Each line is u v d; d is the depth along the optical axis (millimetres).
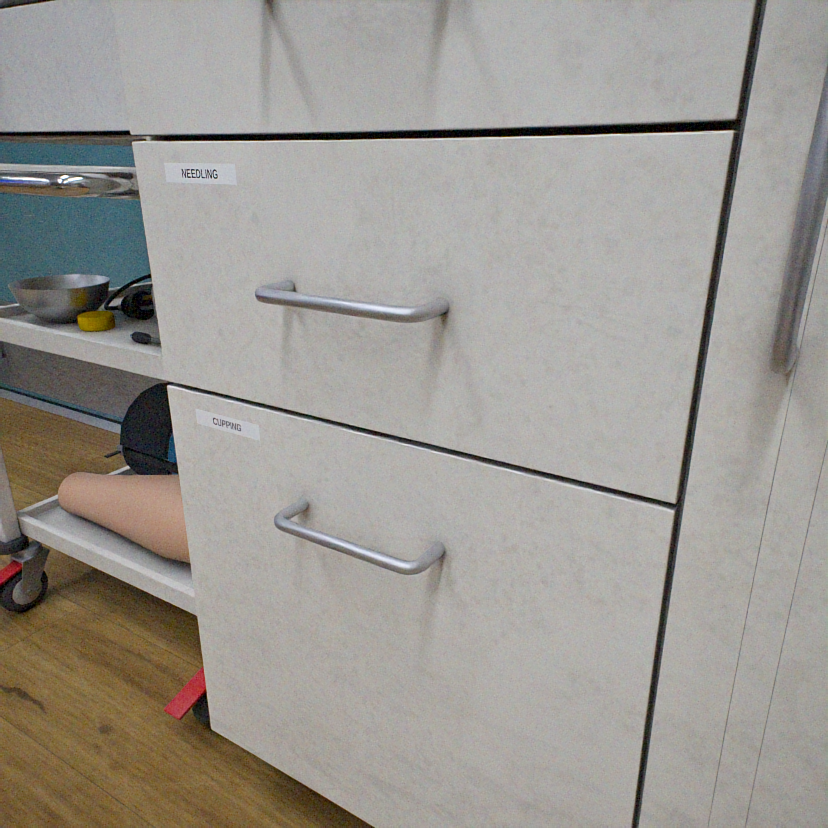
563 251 379
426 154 406
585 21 340
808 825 405
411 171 415
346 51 415
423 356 451
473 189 397
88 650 1019
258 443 565
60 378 1961
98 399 1891
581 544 429
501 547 463
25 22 669
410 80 398
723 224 346
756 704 399
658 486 391
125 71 518
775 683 389
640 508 401
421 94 397
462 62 379
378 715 586
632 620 426
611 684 449
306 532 507
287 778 809
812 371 333
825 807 396
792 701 387
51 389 2004
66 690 944
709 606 396
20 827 758
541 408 416
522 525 449
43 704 922
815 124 274
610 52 338
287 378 524
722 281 341
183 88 493
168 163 523
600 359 387
